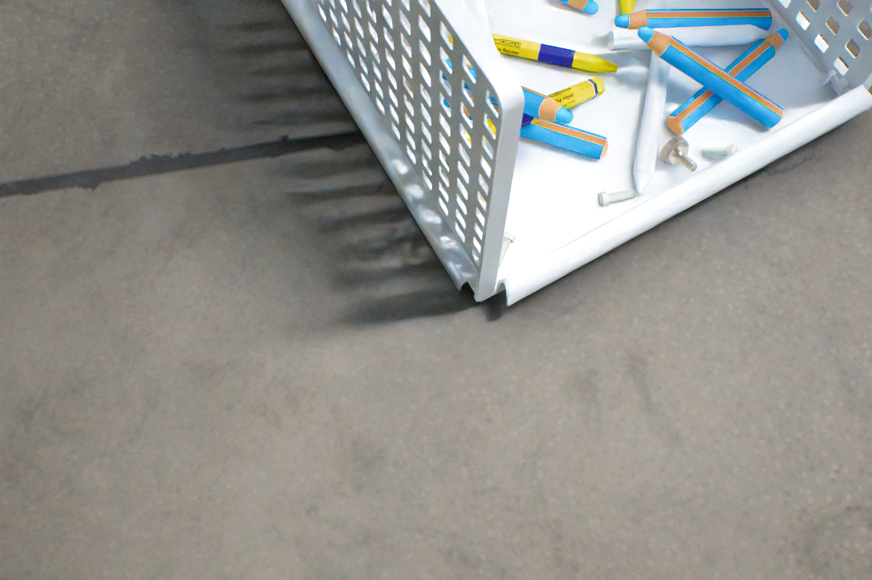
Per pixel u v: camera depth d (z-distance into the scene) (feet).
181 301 2.055
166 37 2.297
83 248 2.100
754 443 1.943
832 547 1.869
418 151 2.010
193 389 1.986
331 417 1.964
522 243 2.073
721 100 2.169
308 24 2.266
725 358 2.007
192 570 1.857
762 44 2.196
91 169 2.170
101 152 2.185
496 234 1.726
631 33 2.145
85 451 1.940
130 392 1.984
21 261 2.090
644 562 1.860
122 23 2.311
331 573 1.854
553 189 2.120
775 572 1.853
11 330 2.033
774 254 2.091
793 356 2.008
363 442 1.945
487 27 2.175
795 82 2.217
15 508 1.900
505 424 1.958
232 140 2.196
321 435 1.951
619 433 1.951
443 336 2.026
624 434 1.950
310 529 1.884
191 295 2.060
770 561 1.860
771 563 1.859
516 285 1.945
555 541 1.875
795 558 1.862
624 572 1.854
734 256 2.090
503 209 1.640
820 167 2.167
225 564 1.861
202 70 2.263
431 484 1.915
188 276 2.076
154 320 2.040
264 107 2.227
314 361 2.007
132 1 2.334
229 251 2.097
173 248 2.100
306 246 2.101
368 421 1.961
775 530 1.881
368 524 1.887
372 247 2.099
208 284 2.069
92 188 2.153
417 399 1.977
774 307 2.047
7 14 2.321
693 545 1.871
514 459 1.932
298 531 1.883
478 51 1.336
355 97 2.194
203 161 2.177
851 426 1.955
